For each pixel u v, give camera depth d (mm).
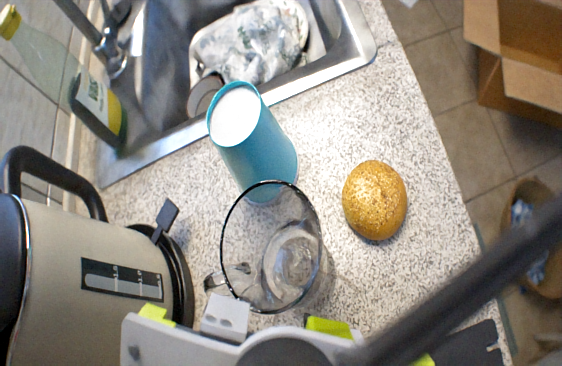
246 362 120
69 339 206
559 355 765
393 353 51
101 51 474
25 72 404
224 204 391
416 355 50
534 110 1079
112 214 433
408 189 342
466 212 317
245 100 298
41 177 285
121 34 561
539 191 942
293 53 581
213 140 284
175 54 641
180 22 678
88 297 225
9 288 165
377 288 319
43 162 281
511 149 1123
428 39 1369
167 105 553
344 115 389
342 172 367
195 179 413
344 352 129
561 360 724
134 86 499
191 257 380
